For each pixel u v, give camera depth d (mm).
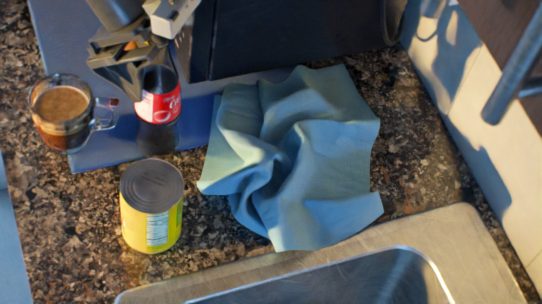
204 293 1002
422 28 1205
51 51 1172
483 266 1075
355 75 1227
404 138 1175
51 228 1025
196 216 1061
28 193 1047
